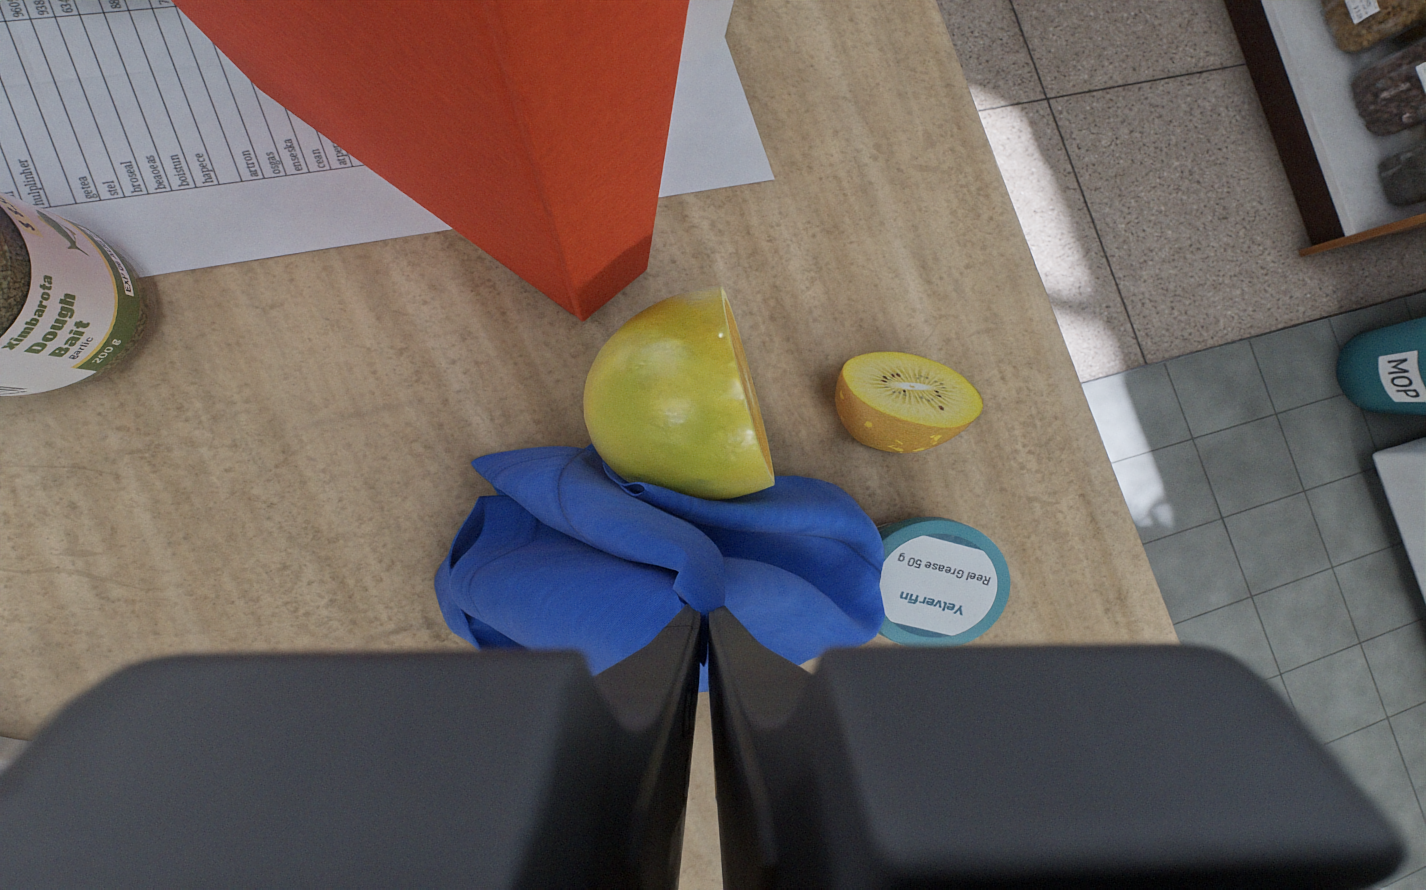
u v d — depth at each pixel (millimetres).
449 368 240
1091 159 1276
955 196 279
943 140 279
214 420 226
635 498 196
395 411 237
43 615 215
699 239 259
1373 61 1273
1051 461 284
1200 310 1311
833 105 271
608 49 97
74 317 188
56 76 220
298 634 229
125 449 221
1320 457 1349
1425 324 1220
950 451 276
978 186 282
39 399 217
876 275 272
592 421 198
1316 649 1333
